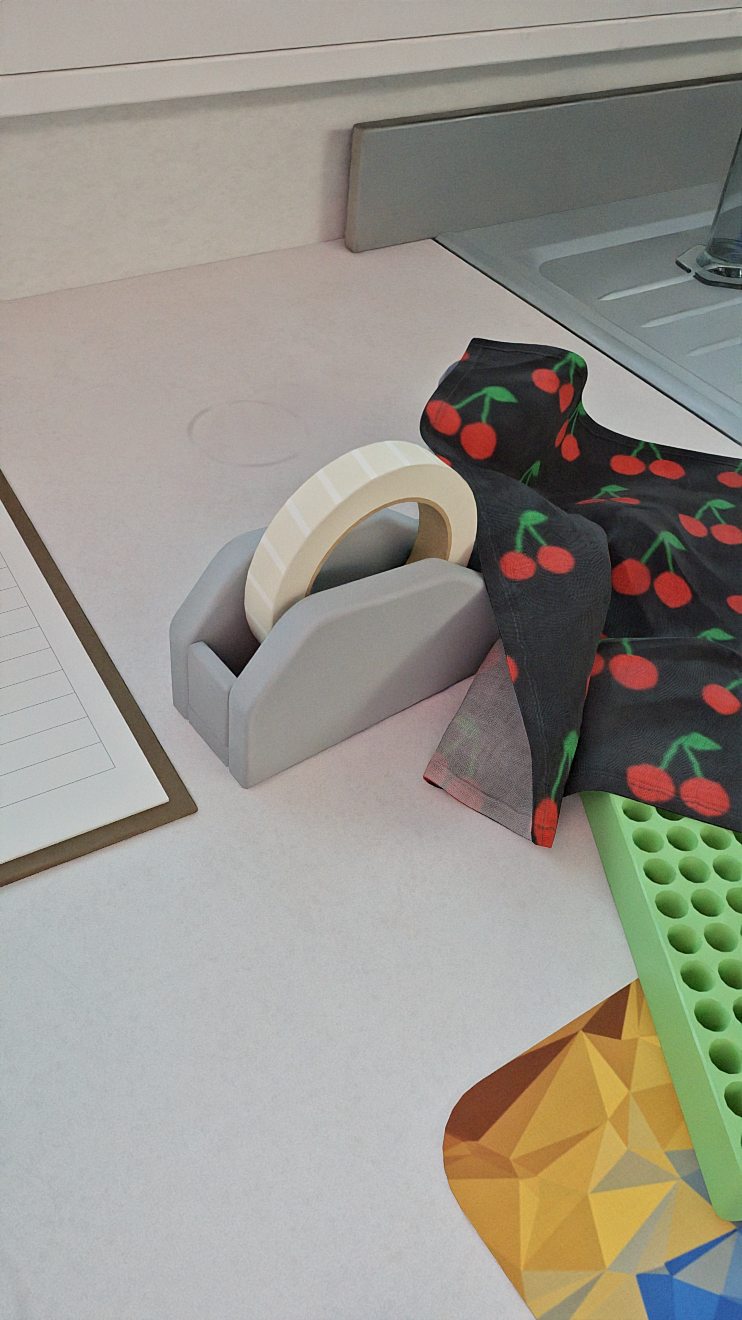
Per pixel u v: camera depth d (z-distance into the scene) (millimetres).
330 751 453
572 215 891
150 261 751
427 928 395
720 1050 345
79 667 469
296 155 763
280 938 387
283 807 430
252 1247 314
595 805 427
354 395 661
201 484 582
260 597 413
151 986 370
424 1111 347
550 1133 344
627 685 448
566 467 616
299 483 590
